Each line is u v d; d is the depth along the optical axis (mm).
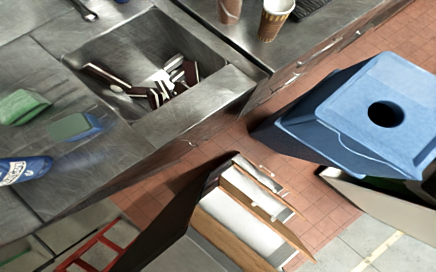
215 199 591
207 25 340
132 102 467
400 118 393
